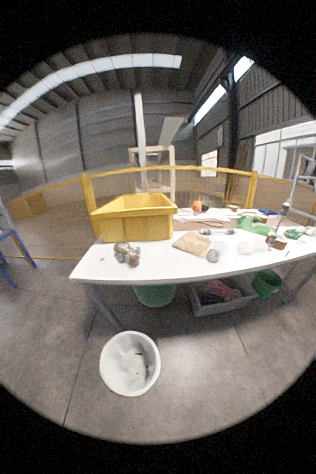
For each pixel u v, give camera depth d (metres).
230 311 0.789
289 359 0.296
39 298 0.983
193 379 0.420
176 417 0.245
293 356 0.296
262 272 0.887
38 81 2.872
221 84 2.549
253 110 2.417
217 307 0.737
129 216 0.469
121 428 0.201
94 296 0.440
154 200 0.986
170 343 0.657
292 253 0.324
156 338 0.702
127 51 2.544
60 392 0.315
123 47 2.254
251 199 0.982
